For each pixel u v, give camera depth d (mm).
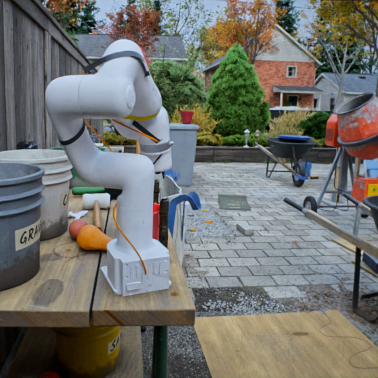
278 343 1768
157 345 847
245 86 9490
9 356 1655
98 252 946
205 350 1718
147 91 715
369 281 2432
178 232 2194
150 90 722
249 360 1645
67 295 723
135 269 724
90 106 613
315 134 9085
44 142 2314
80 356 1106
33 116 2030
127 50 632
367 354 1672
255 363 1624
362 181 3000
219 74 9852
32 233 771
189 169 5395
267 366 1603
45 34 2230
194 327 1907
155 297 722
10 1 1582
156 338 853
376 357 1649
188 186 5444
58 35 2627
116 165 749
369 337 1808
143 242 764
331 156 8013
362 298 2033
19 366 1186
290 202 2527
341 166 3786
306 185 5605
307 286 2377
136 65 643
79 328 1080
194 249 3012
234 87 9654
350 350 1704
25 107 1865
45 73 2268
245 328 1897
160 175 2820
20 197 714
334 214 4040
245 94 9701
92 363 1115
